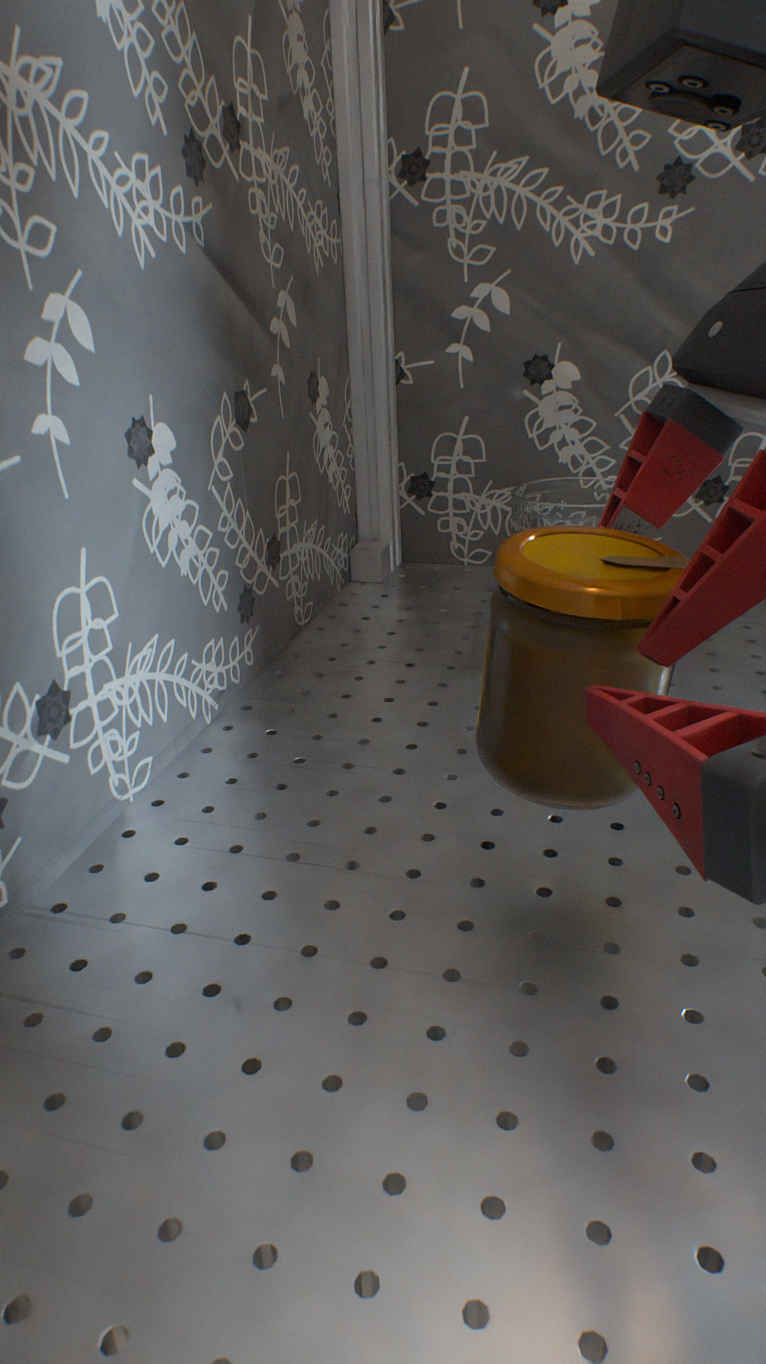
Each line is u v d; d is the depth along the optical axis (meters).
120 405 0.360
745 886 0.159
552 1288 0.194
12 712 0.309
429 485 0.692
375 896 0.324
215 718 0.468
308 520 0.585
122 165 0.348
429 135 0.588
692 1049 0.253
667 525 0.655
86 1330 0.190
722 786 0.158
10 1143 0.234
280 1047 0.260
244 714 0.471
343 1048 0.259
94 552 0.350
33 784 0.324
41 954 0.302
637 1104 0.237
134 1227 0.211
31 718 0.320
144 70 0.358
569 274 0.601
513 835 0.356
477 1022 0.266
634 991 0.275
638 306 0.598
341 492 0.648
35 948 0.305
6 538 0.299
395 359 0.658
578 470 0.655
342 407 0.635
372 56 0.553
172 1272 0.201
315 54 0.534
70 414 0.328
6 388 0.294
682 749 0.170
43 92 0.300
